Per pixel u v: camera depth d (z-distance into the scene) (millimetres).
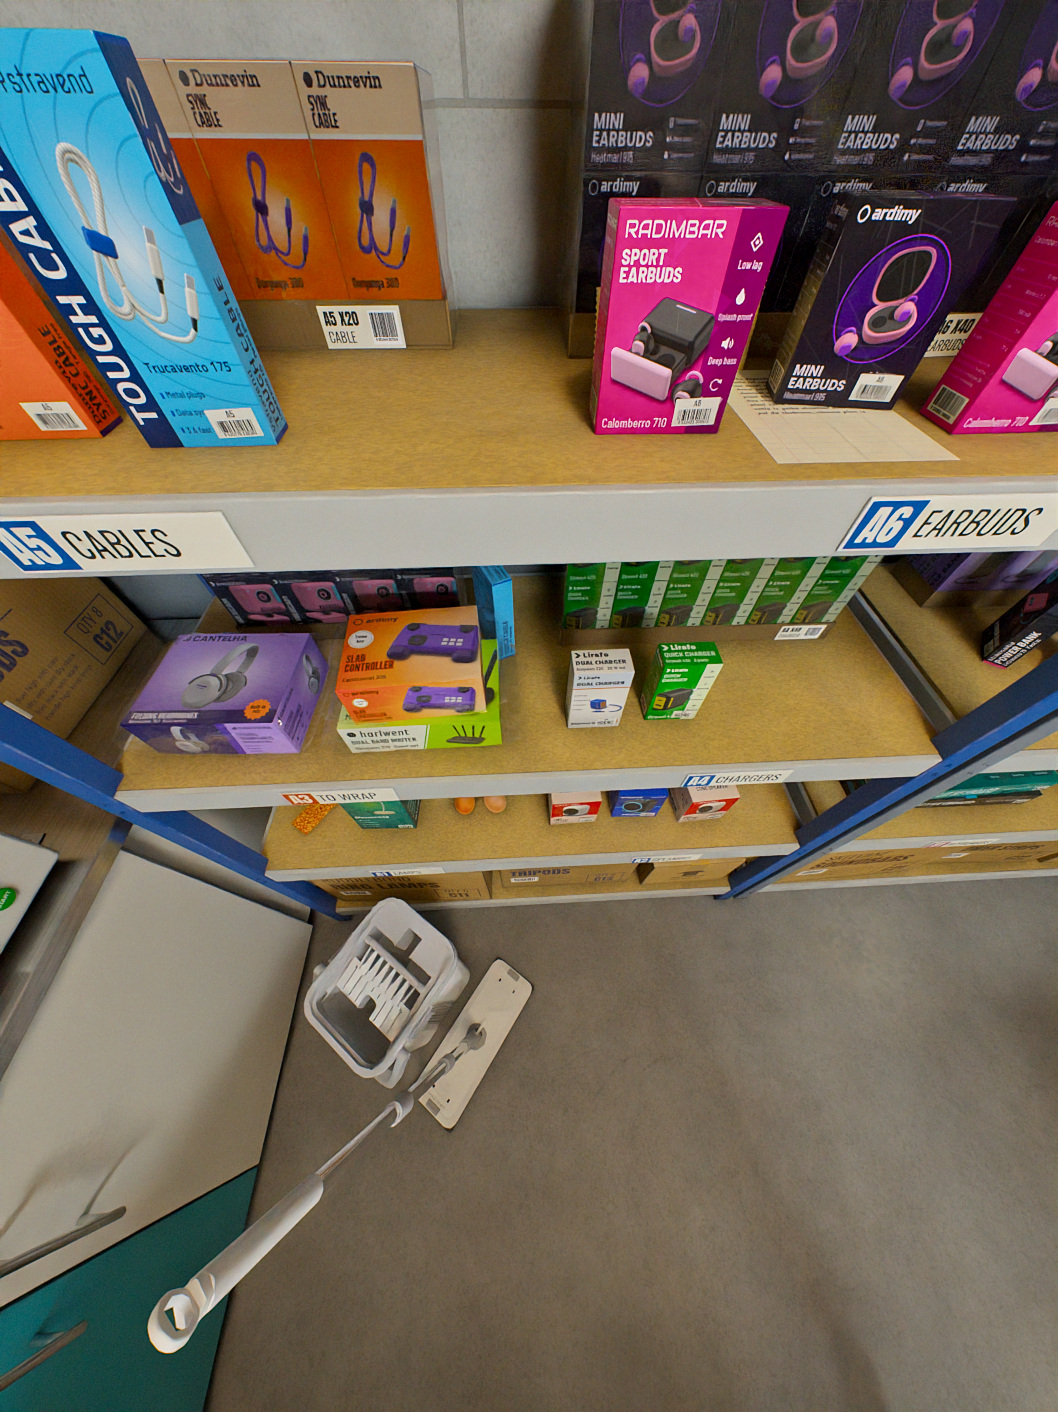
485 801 917
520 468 271
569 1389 797
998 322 272
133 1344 615
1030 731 529
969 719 548
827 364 311
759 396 345
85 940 570
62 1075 536
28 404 275
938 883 1332
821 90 287
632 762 579
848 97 290
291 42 370
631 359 266
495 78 390
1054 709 486
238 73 291
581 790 602
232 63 288
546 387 355
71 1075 546
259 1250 302
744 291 243
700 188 320
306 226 348
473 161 427
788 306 376
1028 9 266
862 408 329
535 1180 954
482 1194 941
